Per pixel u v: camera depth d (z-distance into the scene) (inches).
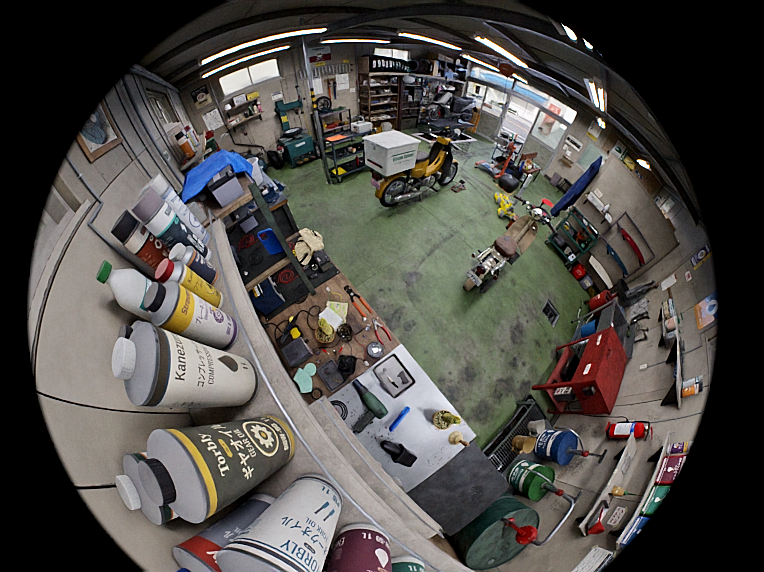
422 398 37.58
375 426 35.71
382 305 81.37
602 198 50.71
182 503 2.18
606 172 38.65
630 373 30.94
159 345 4.47
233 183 16.58
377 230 96.45
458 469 32.78
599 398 33.45
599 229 63.18
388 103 120.12
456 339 75.70
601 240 65.27
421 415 36.31
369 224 98.13
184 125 39.26
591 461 25.08
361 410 36.93
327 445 9.88
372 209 102.62
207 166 16.01
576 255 88.50
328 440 10.35
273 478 8.86
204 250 13.92
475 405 65.92
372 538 6.37
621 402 28.46
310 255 49.62
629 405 23.94
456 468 32.92
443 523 27.35
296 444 9.83
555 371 60.65
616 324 48.76
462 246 92.89
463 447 33.29
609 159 31.71
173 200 10.03
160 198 7.81
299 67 65.37
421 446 33.92
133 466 2.24
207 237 15.67
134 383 3.41
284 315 44.45
